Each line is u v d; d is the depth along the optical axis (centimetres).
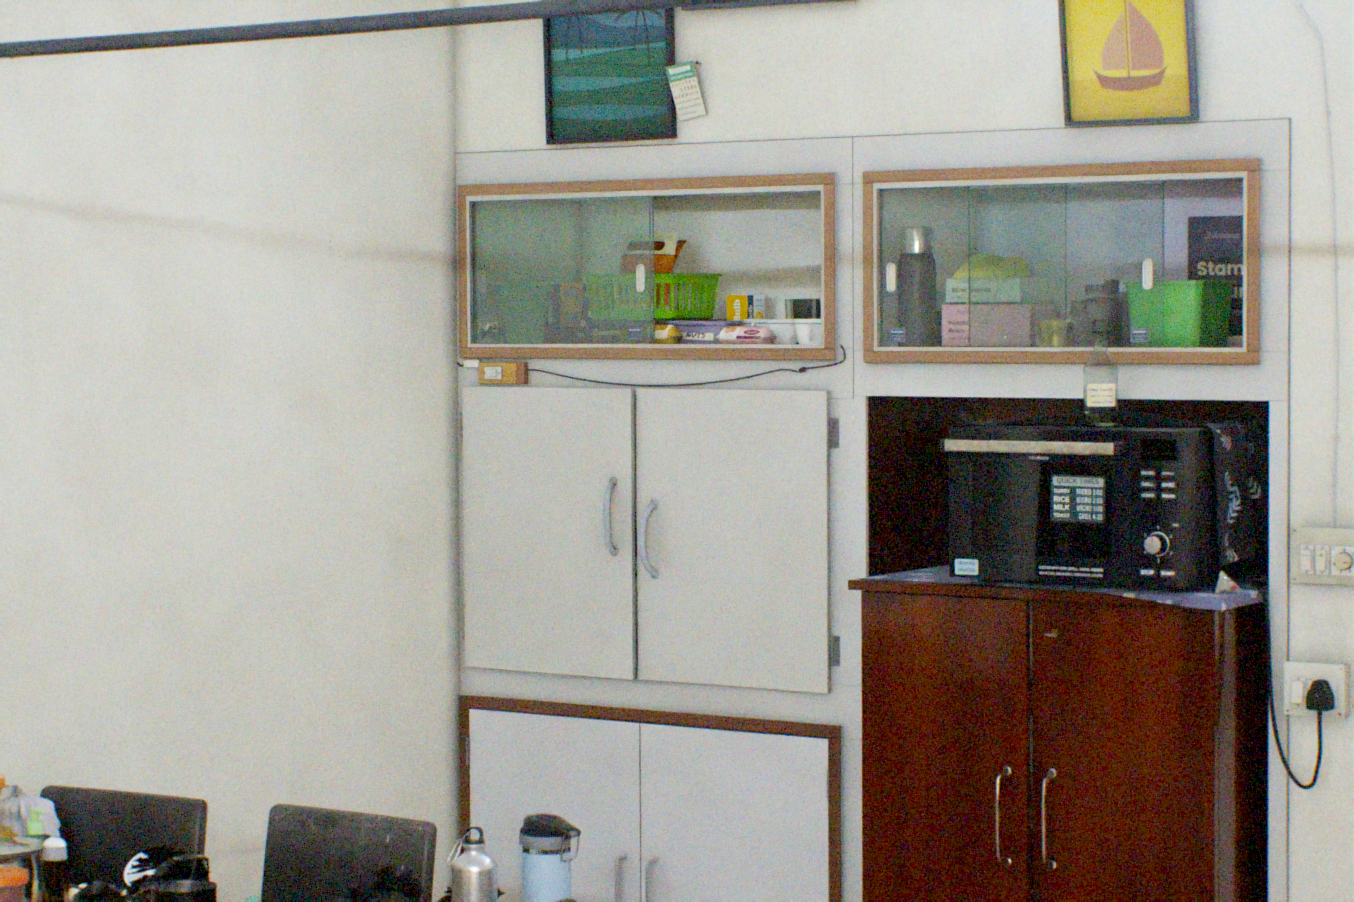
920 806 623.2
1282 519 596.6
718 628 668.3
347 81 673.1
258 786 653.6
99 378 611.6
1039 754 608.6
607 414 680.6
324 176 667.3
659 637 677.0
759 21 658.8
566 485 688.1
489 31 699.0
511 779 701.6
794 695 660.3
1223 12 599.7
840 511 652.0
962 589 614.3
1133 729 597.0
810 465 653.5
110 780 616.6
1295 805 598.4
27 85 593.8
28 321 595.3
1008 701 609.8
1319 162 590.1
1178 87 603.4
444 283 703.1
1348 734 591.8
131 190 618.0
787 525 657.4
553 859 498.2
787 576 657.9
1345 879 593.4
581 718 689.9
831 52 649.2
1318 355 591.9
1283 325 594.8
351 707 678.7
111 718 616.5
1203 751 589.0
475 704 706.3
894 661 625.5
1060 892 607.3
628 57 676.3
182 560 632.7
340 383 673.3
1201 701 588.8
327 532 670.7
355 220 676.3
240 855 649.4
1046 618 606.4
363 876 550.5
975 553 611.5
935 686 619.9
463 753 708.8
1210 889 589.4
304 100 661.3
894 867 627.6
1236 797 596.7
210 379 638.5
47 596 601.0
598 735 687.5
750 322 686.1
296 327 660.7
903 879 626.4
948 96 634.2
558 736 693.6
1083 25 612.4
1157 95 606.1
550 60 687.8
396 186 687.9
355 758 680.2
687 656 673.1
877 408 651.8
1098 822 602.0
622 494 679.1
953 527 613.9
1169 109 605.2
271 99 652.5
